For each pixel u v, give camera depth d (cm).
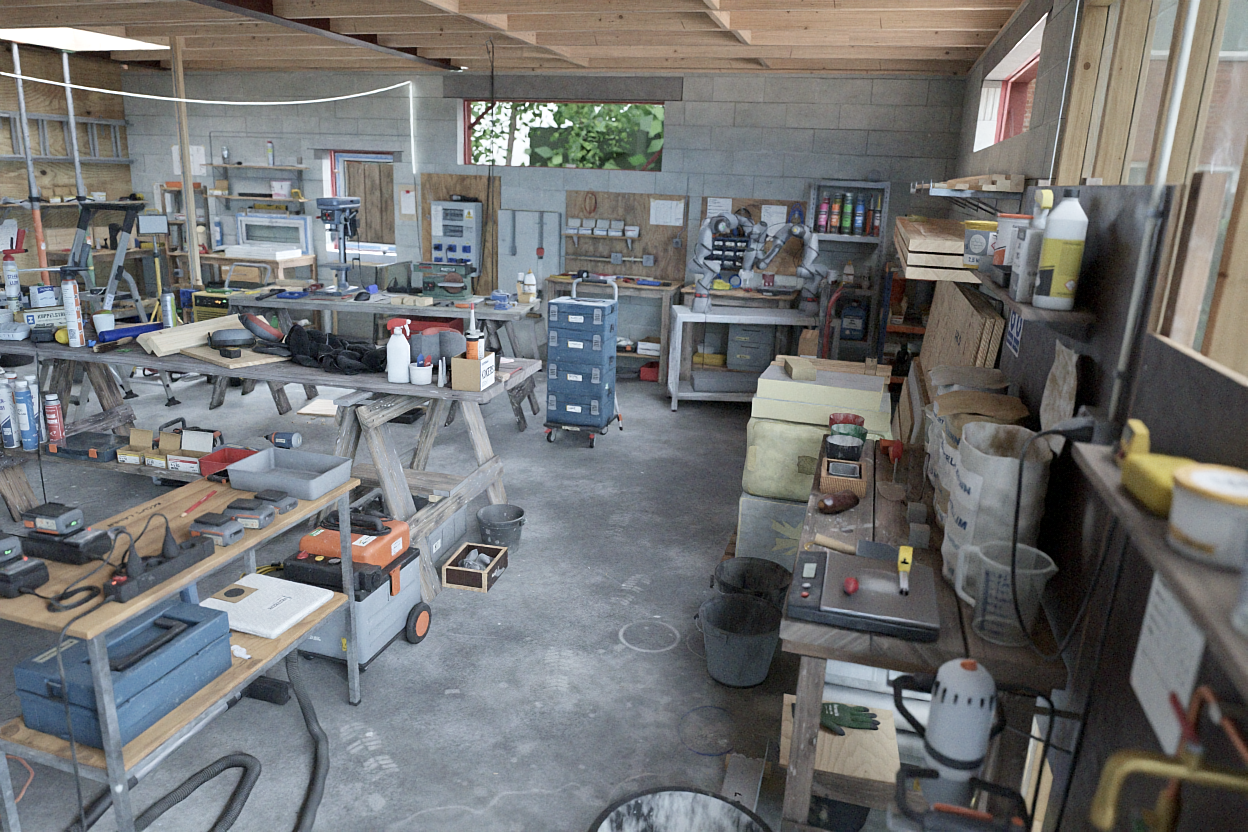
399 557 312.7
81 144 846.7
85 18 583.9
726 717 284.7
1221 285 145.0
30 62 784.6
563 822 235.2
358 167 1120.5
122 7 573.3
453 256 806.1
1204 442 121.0
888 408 345.7
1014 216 247.1
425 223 822.2
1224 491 91.6
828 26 508.7
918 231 407.0
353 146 825.5
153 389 660.9
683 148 736.8
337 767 252.9
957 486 201.6
